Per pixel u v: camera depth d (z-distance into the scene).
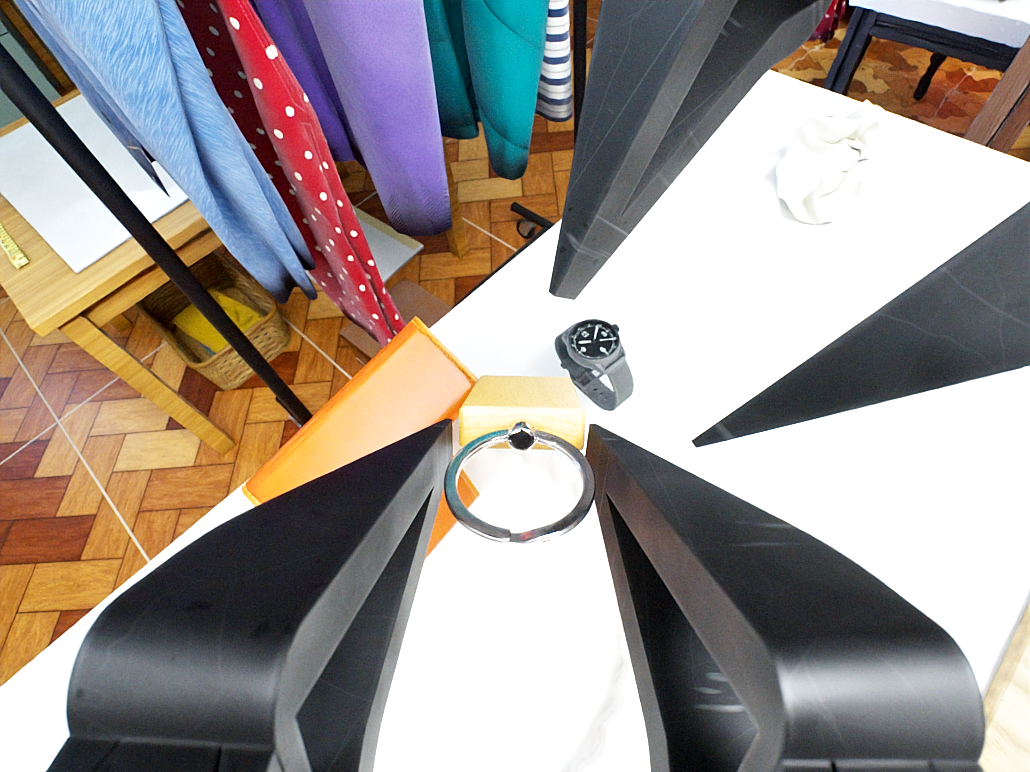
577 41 1.015
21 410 1.441
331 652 0.062
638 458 0.102
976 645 0.357
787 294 0.526
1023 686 0.329
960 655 0.052
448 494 0.106
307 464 0.367
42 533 1.244
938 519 0.403
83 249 0.918
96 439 1.370
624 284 0.551
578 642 0.374
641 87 0.081
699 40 0.078
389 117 0.517
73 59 0.487
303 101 0.501
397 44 0.466
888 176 0.601
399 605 0.092
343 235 0.621
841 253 0.548
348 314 0.912
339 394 0.374
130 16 0.330
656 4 0.076
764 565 0.066
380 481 0.087
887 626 0.055
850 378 0.073
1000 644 0.356
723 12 0.078
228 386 1.408
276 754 0.050
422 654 0.379
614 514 0.106
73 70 0.609
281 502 0.077
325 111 0.621
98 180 0.561
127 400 1.427
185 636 0.051
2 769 0.368
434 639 0.384
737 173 0.625
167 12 0.345
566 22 0.675
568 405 0.129
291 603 0.055
